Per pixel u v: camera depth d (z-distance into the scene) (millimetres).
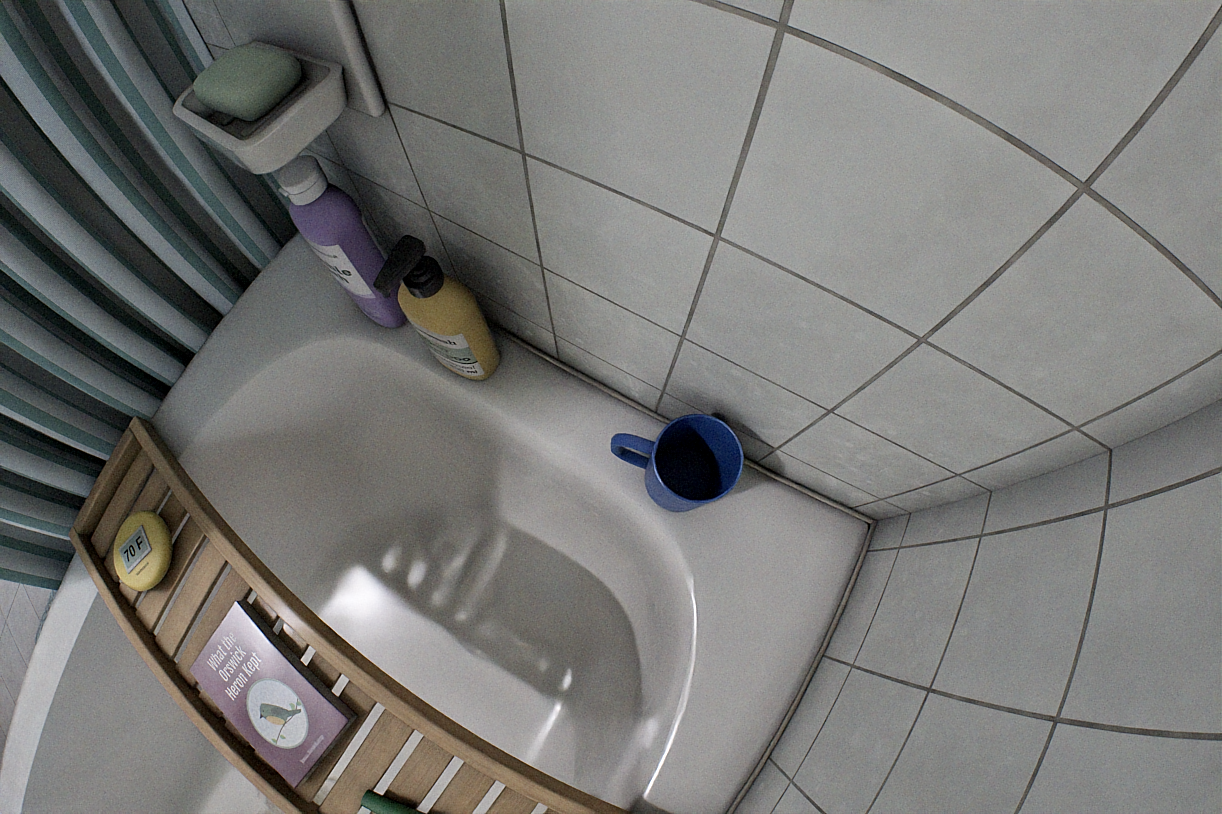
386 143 311
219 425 448
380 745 283
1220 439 98
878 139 140
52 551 313
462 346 398
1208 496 94
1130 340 126
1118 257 110
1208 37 50
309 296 513
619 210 244
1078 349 146
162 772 358
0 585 528
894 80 122
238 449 485
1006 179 122
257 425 498
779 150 166
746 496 425
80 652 267
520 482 599
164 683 255
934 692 195
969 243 148
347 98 255
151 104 311
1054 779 84
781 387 302
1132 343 126
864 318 211
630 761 347
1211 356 100
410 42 214
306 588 645
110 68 256
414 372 497
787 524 412
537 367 483
